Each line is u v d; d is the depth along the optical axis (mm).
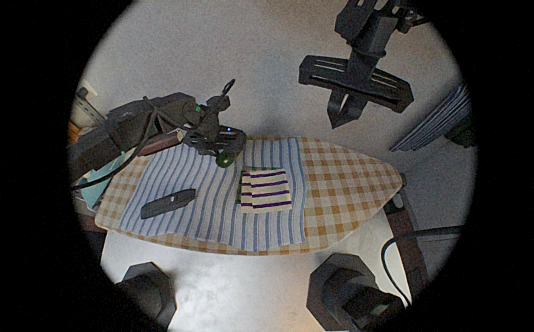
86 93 299
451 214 627
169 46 280
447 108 366
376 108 489
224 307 223
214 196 331
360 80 128
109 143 91
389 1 71
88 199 262
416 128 523
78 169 69
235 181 359
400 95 113
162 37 256
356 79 130
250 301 237
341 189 352
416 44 255
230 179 362
